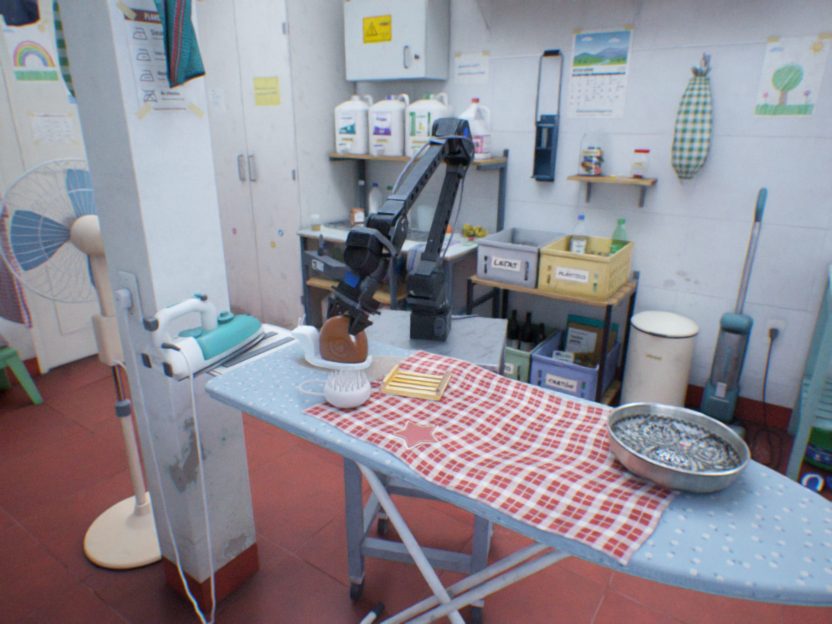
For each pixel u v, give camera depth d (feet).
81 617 5.166
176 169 4.121
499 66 9.356
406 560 5.059
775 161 7.539
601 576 5.661
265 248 11.253
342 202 11.406
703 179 8.088
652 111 8.225
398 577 5.635
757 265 7.993
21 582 5.551
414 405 3.313
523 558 3.355
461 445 2.912
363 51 9.886
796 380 8.108
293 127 9.954
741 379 8.529
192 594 5.267
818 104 7.118
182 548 5.111
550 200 9.483
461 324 5.063
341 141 10.412
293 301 11.205
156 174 4.000
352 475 4.875
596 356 9.518
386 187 11.386
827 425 6.612
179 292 4.338
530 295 10.187
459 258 8.902
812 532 2.314
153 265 4.114
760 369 8.340
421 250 8.810
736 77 7.532
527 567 3.051
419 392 3.385
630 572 2.199
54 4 4.060
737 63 7.484
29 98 9.129
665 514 2.415
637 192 8.651
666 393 8.217
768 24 7.201
